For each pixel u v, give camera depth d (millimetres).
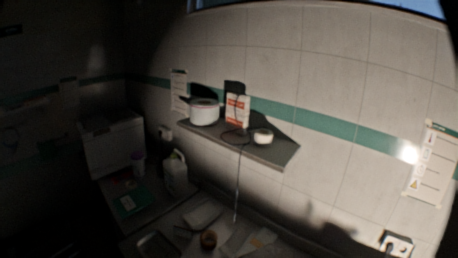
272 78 840
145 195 1250
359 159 621
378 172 565
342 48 592
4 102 969
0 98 923
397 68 452
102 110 1961
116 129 1399
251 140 839
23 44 1034
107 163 1378
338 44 600
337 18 575
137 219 1048
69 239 1169
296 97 778
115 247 1619
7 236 979
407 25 384
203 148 1291
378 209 572
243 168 1077
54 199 1557
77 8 1413
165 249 862
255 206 1070
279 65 801
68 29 1403
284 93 815
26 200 1244
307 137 777
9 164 1061
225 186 1217
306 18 663
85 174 1890
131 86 1994
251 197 1079
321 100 701
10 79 990
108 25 1766
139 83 1820
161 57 1437
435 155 371
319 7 612
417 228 427
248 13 843
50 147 1422
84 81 1704
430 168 389
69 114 1627
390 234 512
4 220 972
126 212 1070
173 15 1235
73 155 1733
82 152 1305
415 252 422
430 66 349
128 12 1773
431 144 383
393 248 473
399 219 497
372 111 555
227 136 870
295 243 881
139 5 1492
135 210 1102
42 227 1047
